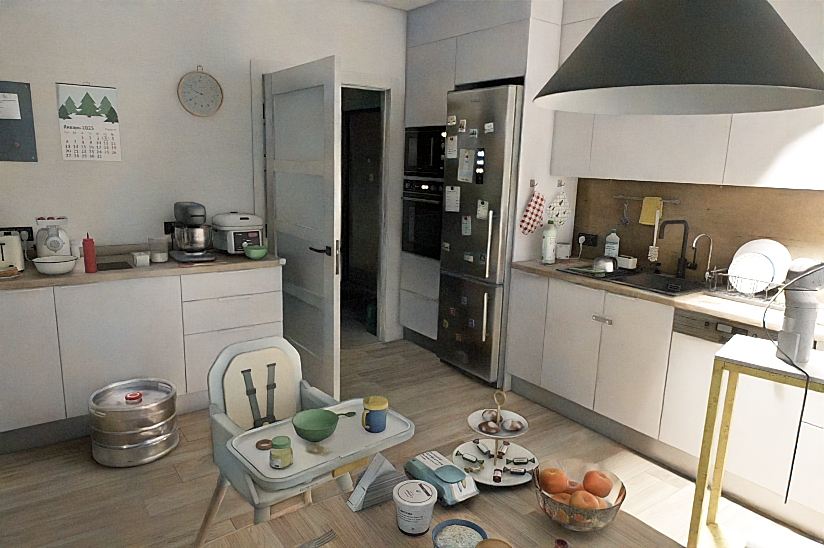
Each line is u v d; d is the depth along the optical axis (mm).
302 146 3386
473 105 3603
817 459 2287
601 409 3140
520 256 3624
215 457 1762
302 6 3803
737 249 3009
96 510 2397
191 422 3208
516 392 3758
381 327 4738
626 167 3179
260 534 1155
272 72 3756
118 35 3214
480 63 3674
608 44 593
